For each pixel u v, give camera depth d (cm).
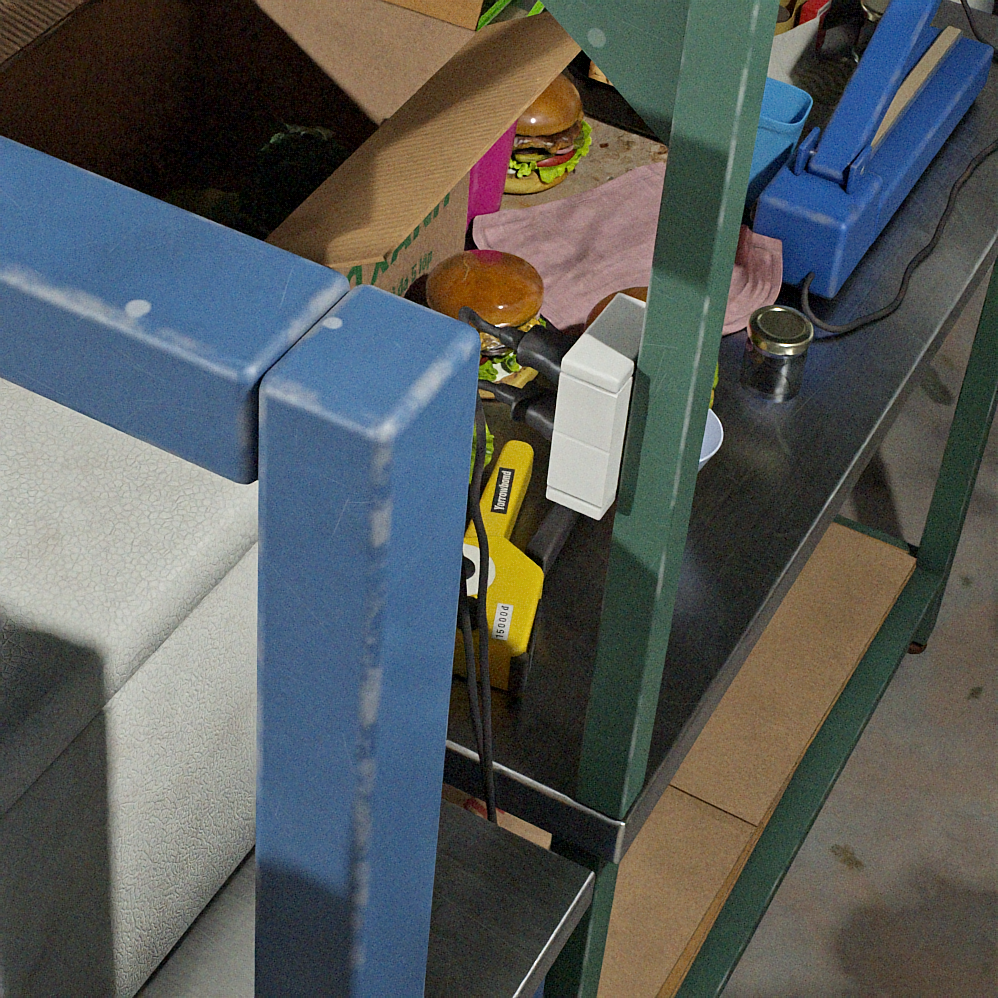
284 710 92.8
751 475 168.5
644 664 132.4
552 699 149.1
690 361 117.9
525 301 169.8
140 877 122.3
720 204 111.4
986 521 294.2
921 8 189.6
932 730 264.5
